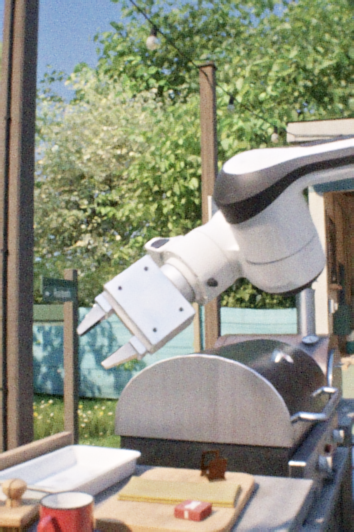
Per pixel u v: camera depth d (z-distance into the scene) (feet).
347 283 18.246
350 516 7.942
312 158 2.023
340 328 13.714
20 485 3.146
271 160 2.058
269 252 2.142
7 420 4.388
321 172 2.029
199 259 2.325
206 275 2.322
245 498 3.519
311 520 4.388
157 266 2.363
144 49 54.634
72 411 15.503
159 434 4.745
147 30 49.764
